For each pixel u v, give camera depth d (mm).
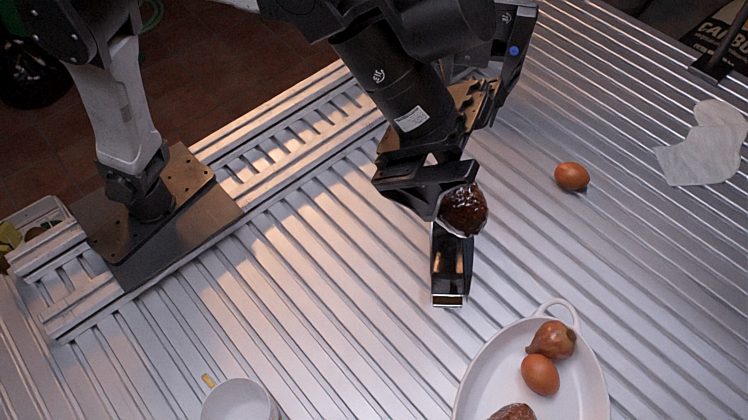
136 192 708
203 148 893
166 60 2348
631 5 2197
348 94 1009
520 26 533
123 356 733
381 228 839
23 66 2079
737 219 831
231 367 721
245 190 838
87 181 1980
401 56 405
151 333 751
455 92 465
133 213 772
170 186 825
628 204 852
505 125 964
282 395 698
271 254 818
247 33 2439
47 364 730
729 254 797
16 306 780
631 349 721
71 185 1971
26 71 2084
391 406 687
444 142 428
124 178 685
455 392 695
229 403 671
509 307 767
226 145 892
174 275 803
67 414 692
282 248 823
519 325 709
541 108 975
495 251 810
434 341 734
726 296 760
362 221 848
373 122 915
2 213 1908
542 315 711
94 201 825
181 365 736
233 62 2330
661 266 789
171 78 2282
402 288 780
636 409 677
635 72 1021
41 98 2143
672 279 777
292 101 945
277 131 955
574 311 710
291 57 2338
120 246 767
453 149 429
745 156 900
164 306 774
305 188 887
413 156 472
